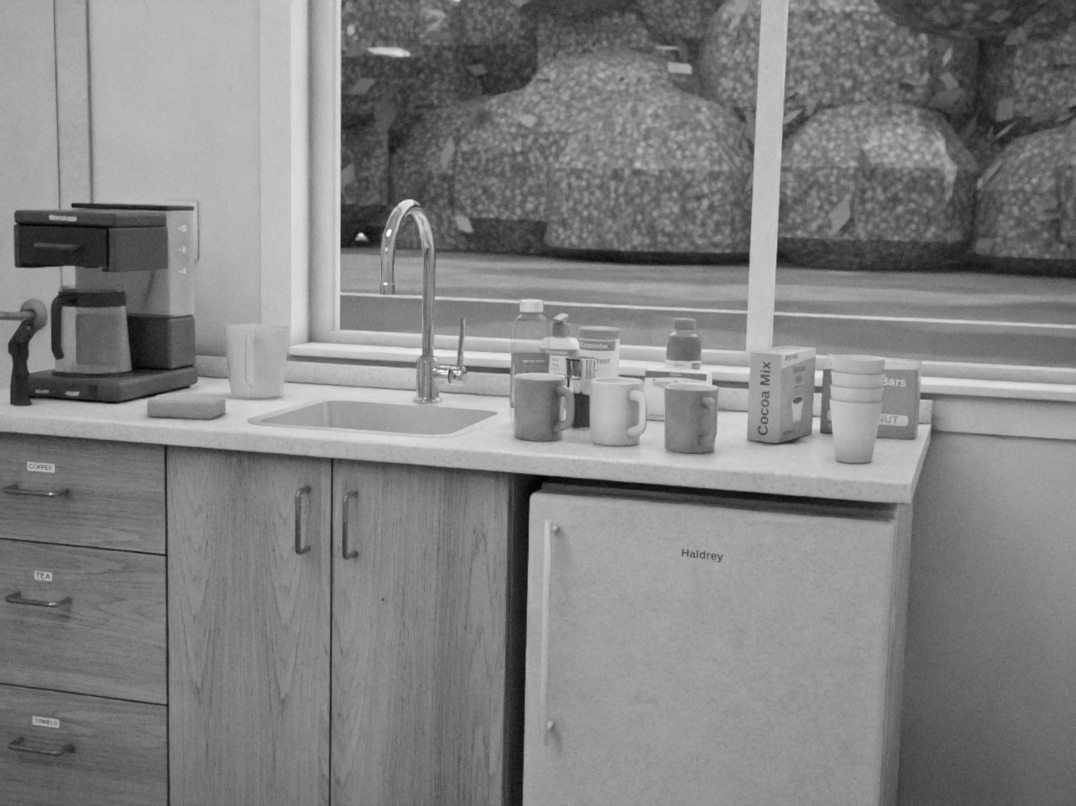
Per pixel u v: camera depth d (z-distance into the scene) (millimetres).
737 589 2140
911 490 2047
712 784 2189
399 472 2280
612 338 2532
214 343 2990
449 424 2614
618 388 2243
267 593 2374
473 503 2250
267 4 2856
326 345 2951
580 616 2216
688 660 2175
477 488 2245
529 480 2324
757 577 2130
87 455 2439
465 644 2284
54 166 3048
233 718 2421
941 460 2600
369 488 2298
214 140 2933
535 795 2274
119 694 2479
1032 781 2625
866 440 2149
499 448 2217
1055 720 2600
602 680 2219
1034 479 2559
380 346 2957
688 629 2170
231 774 2435
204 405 2409
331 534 2331
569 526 2203
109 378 2594
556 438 2295
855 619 2096
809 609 2113
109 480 2433
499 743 2288
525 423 2285
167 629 2442
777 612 2127
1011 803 2640
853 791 2128
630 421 2258
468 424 2603
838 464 2151
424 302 2653
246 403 2613
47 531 2480
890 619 2111
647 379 2520
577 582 2211
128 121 2983
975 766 2651
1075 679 2581
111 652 2473
